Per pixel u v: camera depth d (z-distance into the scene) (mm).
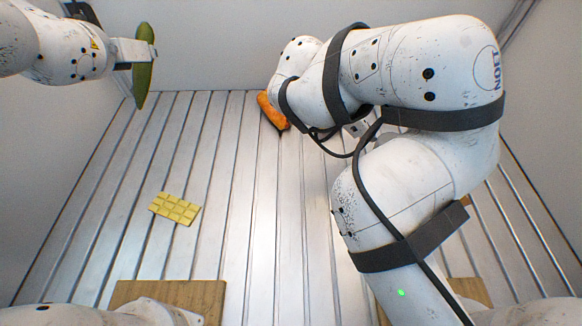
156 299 447
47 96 538
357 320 441
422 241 169
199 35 663
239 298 463
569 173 513
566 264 490
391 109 234
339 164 636
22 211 484
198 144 694
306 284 487
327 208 580
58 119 564
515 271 484
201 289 457
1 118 449
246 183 607
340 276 484
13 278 465
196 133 702
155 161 647
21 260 480
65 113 583
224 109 760
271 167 633
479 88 183
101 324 252
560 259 495
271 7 607
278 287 484
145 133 704
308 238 527
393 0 595
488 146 207
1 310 210
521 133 625
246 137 692
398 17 627
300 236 530
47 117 538
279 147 685
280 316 446
